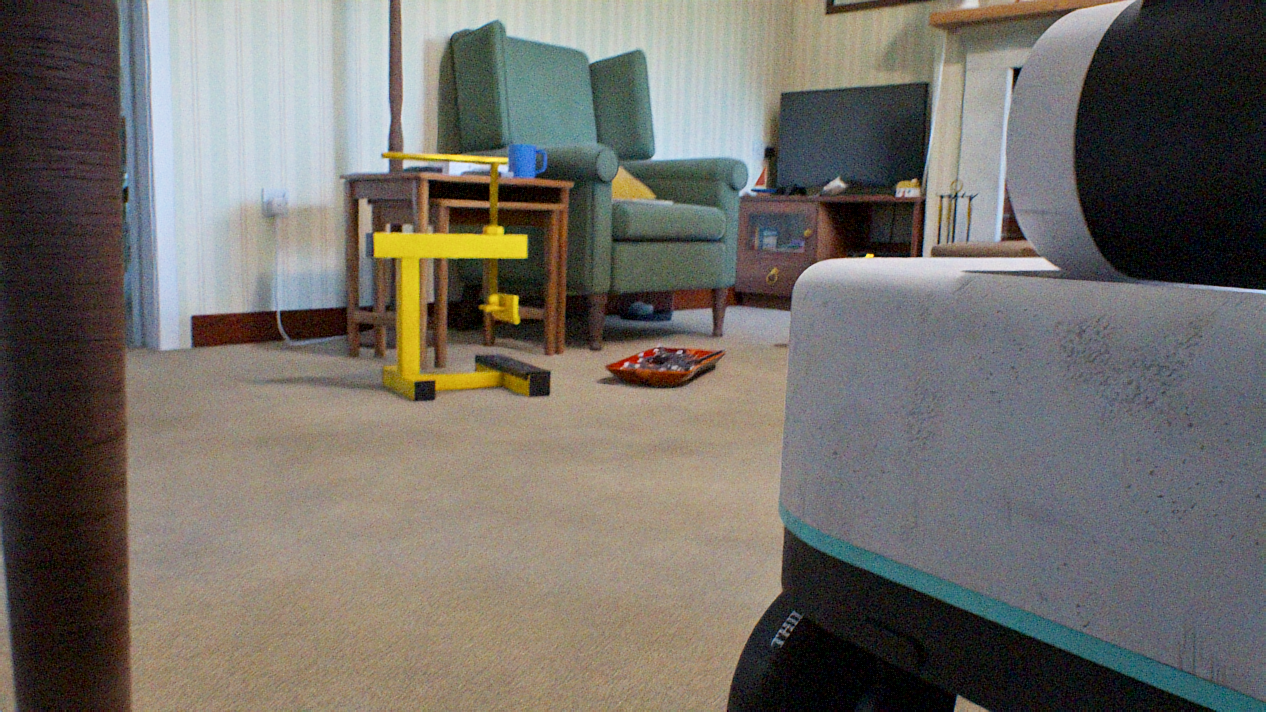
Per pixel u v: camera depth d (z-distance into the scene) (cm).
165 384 232.4
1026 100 47.4
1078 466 40.1
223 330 299.3
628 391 238.8
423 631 98.7
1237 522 35.2
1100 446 39.3
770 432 196.3
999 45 386.0
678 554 123.3
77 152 42.1
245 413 201.7
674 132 440.9
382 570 115.2
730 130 469.7
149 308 287.9
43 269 41.9
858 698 64.4
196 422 192.1
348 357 282.8
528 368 232.9
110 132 43.5
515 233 322.7
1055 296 41.4
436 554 121.1
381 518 134.7
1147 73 42.5
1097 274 50.4
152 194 281.6
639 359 268.8
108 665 45.9
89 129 42.4
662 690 87.6
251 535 126.4
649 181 366.1
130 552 119.0
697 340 343.8
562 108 369.3
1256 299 35.6
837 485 51.3
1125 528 38.6
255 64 299.2
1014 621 42.9
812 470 53.3
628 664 92.5
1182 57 41.5
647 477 159.7
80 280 42.8
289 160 310.4
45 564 43.8
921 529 46.9
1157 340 37.3
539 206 282.8
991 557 43.7
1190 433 36.4
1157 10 44.0
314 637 96.6
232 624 99.2
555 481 155.8
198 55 286.7
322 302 324.1
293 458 166.1
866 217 474.1
